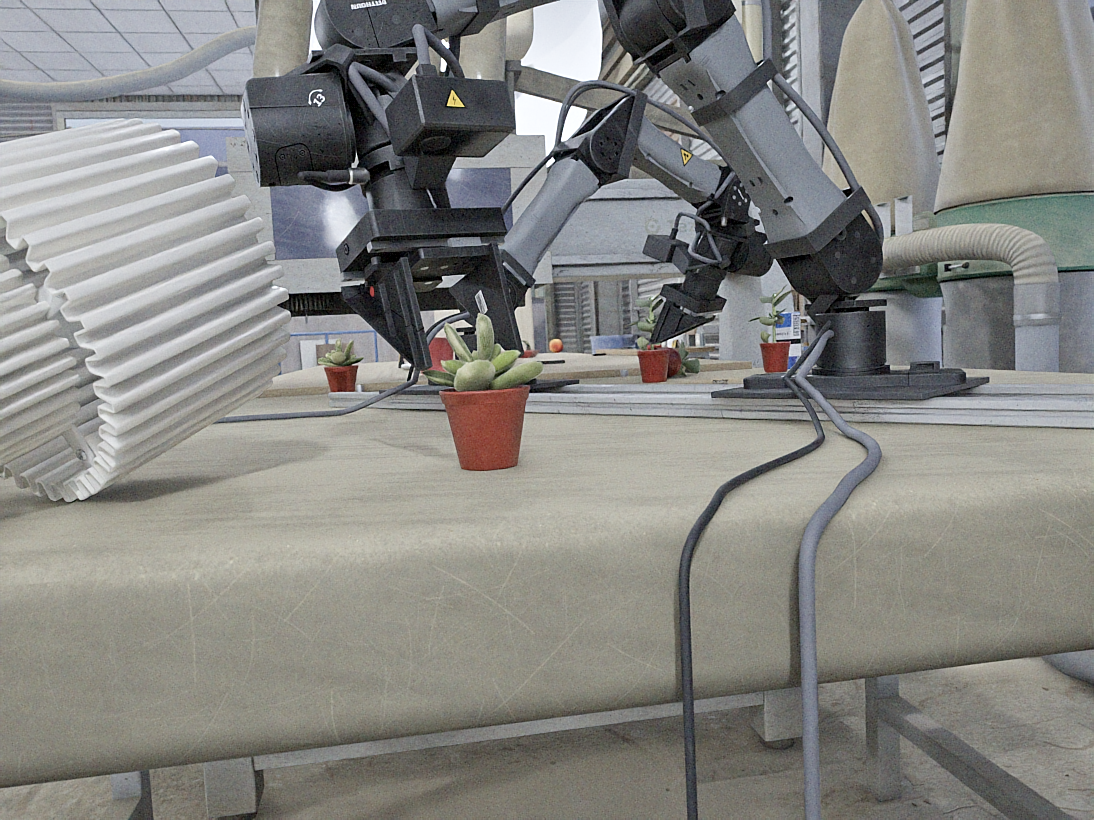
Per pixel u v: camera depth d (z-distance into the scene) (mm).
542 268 1843
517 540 381
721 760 1928
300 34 1759
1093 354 2484
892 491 421
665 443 630
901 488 423
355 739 375
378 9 573
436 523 391
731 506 406
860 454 531
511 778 1894
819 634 403
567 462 560
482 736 1823
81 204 438
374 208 579
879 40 3244
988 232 2282
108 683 349
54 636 344
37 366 440
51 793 1932
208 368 499
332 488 503
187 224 474
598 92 2196
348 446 714
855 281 741
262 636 358
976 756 1466
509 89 2015
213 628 354
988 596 417
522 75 2160
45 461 525
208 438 843
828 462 506
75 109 10492
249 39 6893
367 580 365
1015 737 1965
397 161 568
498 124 522
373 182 582
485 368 528
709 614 392
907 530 408
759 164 708
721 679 397
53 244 418
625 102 1163
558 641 381
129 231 459
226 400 528
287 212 1747
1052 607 424
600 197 2099
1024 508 420
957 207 2576
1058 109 2408
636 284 8931
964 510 415
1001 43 2475
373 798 1840
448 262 573
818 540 380
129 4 7938
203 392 504
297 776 1953
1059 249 2417
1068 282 2433
